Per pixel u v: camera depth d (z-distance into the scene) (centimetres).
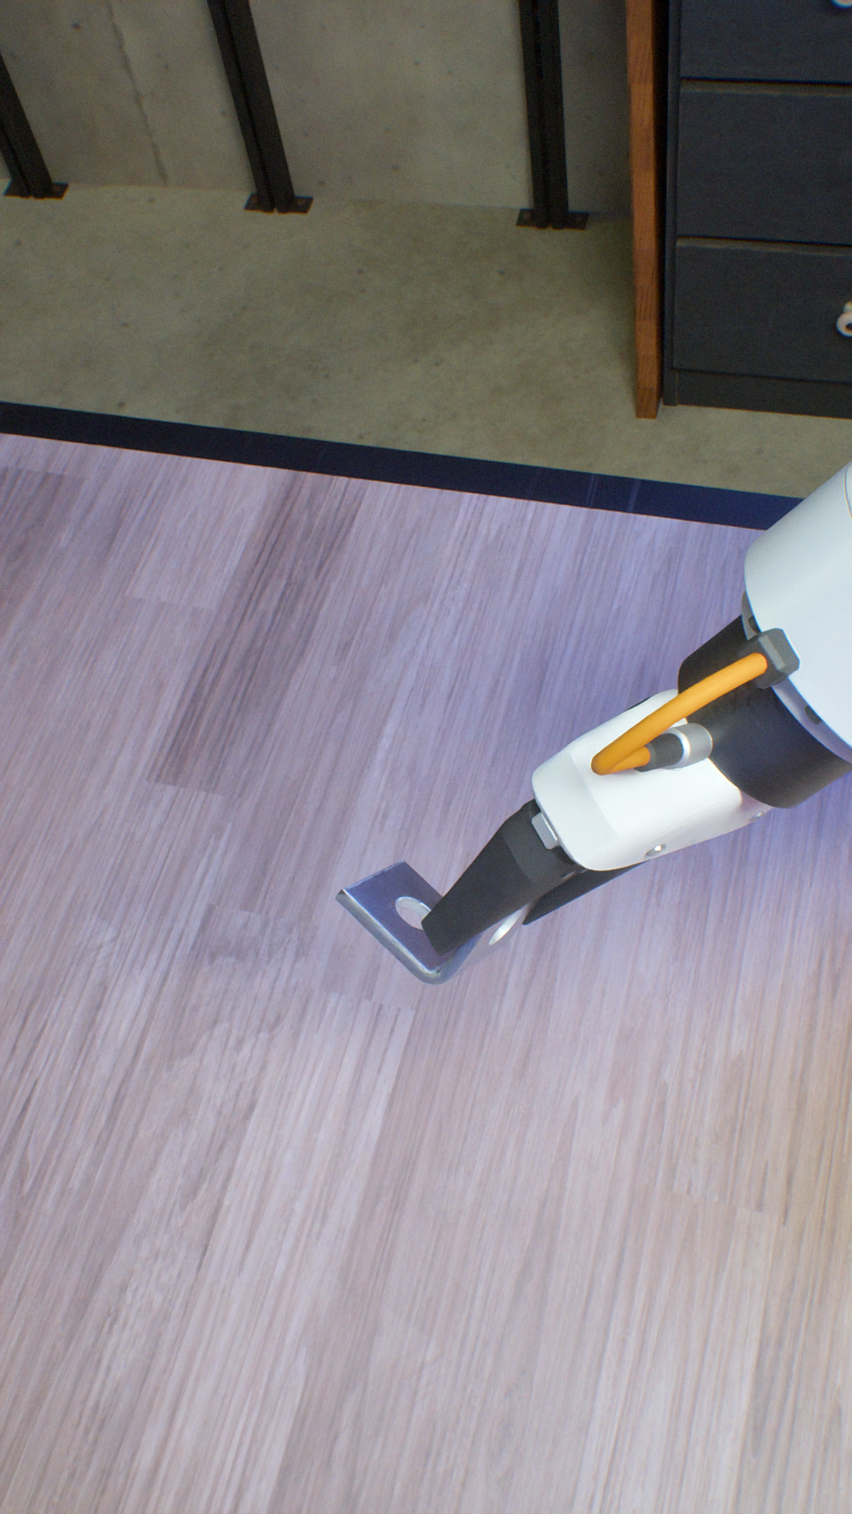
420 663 83.3
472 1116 69.2
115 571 89.9
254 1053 72.3
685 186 157.4
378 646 84.3
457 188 211.7
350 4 191.1
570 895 49.1
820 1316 62.6
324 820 78.7
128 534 91.3
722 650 39.5
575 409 189.9
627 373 192.0
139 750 82.7
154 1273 67.3
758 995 70.4
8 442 97.0
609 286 201.0
